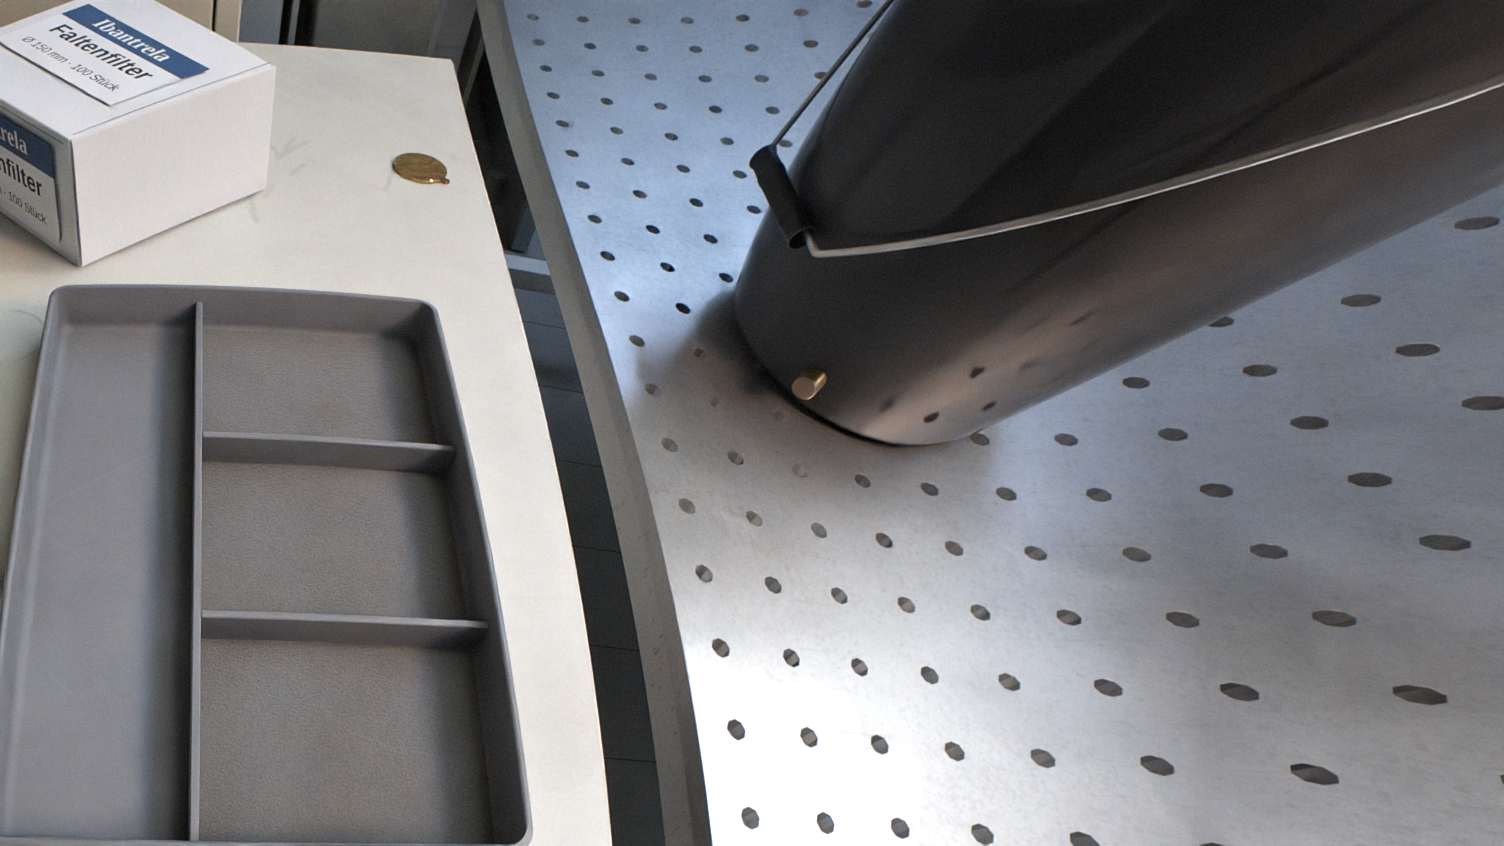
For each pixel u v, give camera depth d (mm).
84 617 311
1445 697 432
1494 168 362
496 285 395
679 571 459
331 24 1723
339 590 316
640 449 494
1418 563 464
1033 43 352
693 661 436
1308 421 511
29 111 333
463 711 298
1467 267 549
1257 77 332
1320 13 322
